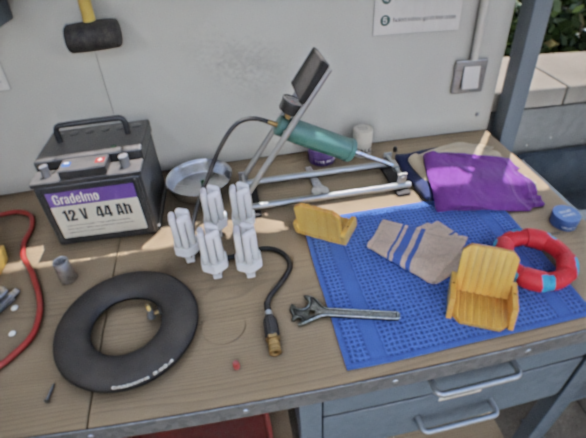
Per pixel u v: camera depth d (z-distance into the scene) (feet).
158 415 1.868
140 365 1.965
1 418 1.854
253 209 2.949
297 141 2.801
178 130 3.270
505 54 5.940
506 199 2.893
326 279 2.462
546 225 2.756
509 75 3.442
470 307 2.222
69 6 2.587
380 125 3.577
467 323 2.157
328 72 2.478
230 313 2.309
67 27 2.484
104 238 2.810
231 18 2.837
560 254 2.400
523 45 3.204
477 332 2.129
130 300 2.405
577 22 5.450
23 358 2.112
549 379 2.781
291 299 2.370
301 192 3.152
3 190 3.281
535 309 2.221
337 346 2.121
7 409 1.890
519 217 2.831
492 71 3.444
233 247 2.719
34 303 2.405
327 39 3.047
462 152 3.313
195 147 3.388
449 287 2.298
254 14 2.848
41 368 2.065
